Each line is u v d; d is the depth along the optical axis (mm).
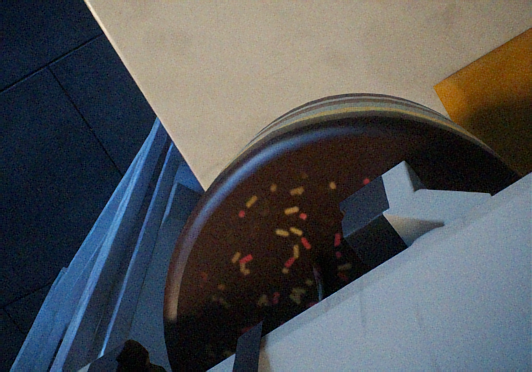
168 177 914
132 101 1215
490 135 432
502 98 424
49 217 1294
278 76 422
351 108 176
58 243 1312
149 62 421
